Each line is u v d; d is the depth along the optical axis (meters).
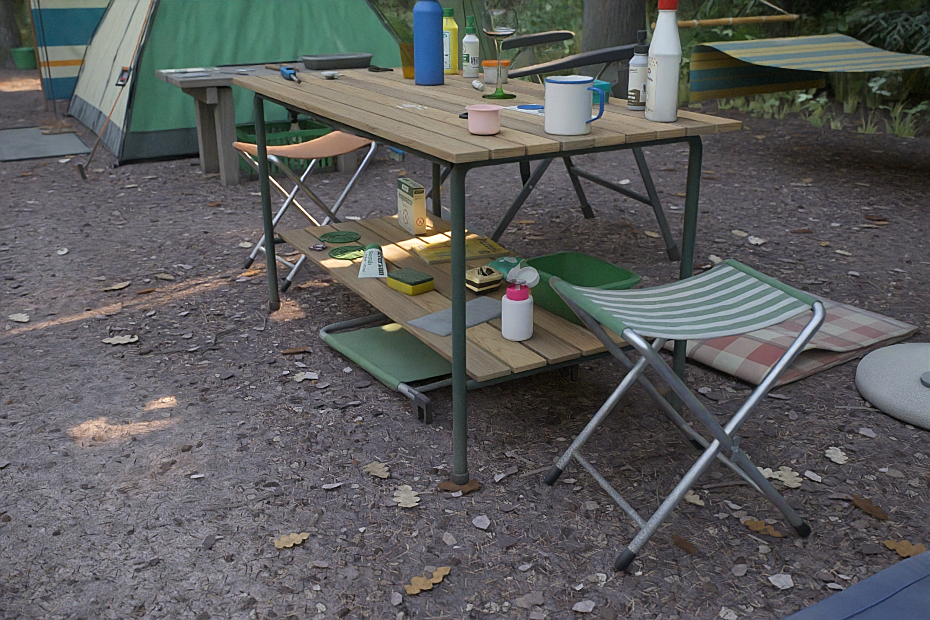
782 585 1.407
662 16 1.638
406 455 1.792
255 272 2.862
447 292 2.044
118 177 4.163
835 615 1.321
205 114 4.187
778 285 1.505
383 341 2.237
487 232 3.268
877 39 6.201
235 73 3.928
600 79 2.645
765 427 1.886
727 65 4.315
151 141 4.497
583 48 5.308
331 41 4.994
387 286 2.084
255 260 2.981
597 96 1.885
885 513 1.583
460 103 1.916
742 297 1.512
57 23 5.983
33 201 3.747
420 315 1.910
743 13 8.254
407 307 1.956
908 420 1.887
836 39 4.400
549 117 1.551
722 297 1.525
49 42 5.995
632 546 1.436
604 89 1.884
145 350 2.279
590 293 1.515
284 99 2.058
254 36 4.819
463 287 1.558
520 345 1.757
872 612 1.330
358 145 2.740
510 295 1.752
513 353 1.721
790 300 1.461
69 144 4.946
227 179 3.980
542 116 1.745
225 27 4.753
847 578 1.423
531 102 1.924
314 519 1.586
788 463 1.750
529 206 3.626
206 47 4.678
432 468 1.735
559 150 1.570
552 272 2.002
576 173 3.315
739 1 6.317
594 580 1.425
